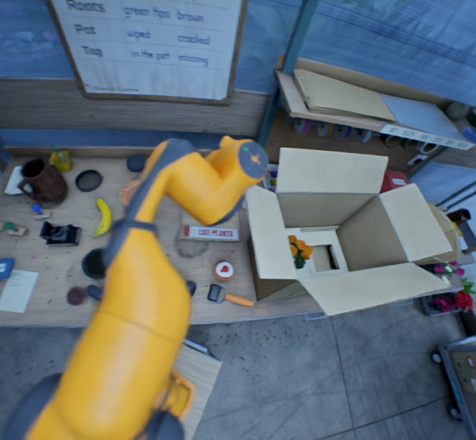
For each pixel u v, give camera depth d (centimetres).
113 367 18.0
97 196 91.4
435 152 113.0
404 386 156.3
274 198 60.6
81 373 17.4
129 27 59.0
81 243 80.8
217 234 91.8
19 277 70.4
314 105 60.5
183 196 36.3
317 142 103.2
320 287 48.0
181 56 68.8
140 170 99.4
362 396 148.7
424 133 69.5
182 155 34.1
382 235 69.7
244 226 97.2
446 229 74.1
